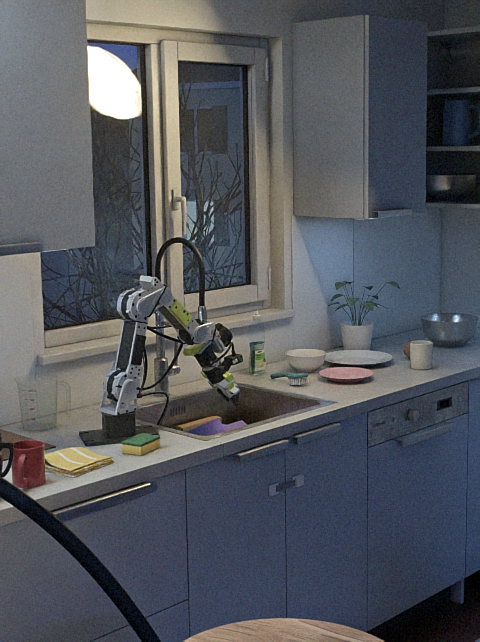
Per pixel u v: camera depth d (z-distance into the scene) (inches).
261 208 153.84
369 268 170.79
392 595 141.89
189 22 137.89
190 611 114.12
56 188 108.71
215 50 144.05
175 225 142.05
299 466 124.94
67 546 12.59
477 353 159.92
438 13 177.73
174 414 134.58
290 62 152.62
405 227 176.79
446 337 163.29
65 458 106.50
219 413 140.64
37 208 107.29
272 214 156.50
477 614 152.90
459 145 169.11
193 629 114.74
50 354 126.11
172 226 141.68
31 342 124.85
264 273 155.74
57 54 107.12
